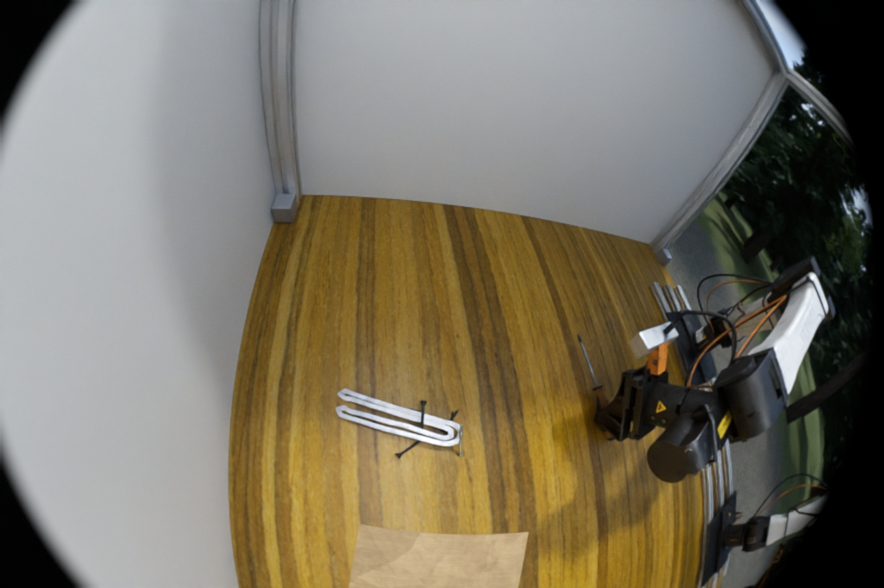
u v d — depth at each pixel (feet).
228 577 0.486
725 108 0.903
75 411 0.192
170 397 0.543
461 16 0.846
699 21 0.478
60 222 0.177
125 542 0.170
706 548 0.632
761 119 0.722
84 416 0.214
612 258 1.977
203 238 0.751
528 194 1.802
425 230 1.682
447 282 1.506
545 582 0.723
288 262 1.380
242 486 0.787
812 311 0.298
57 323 0.182
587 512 0.938
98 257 0.296
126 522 0.209
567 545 0.838
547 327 1.477
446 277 1.522
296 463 0.902
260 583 0.558
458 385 1.215
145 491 0.323
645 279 1.959
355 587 0.650
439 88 1.174
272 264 1.354
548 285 1.648
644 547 0.791
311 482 0.875
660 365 0.878
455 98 1.225
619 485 1.023
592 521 0.910
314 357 1.155
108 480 0.218
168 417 0.515
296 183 1.461
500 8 0.798
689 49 0.682
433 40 0.953
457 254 1.628
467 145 1.475
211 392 0.794
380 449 1.007
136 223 0.410
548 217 1.995
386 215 1.690
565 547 0.832
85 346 0.254
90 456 0.194
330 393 1.088
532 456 1.082
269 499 0.791
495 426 1.138
